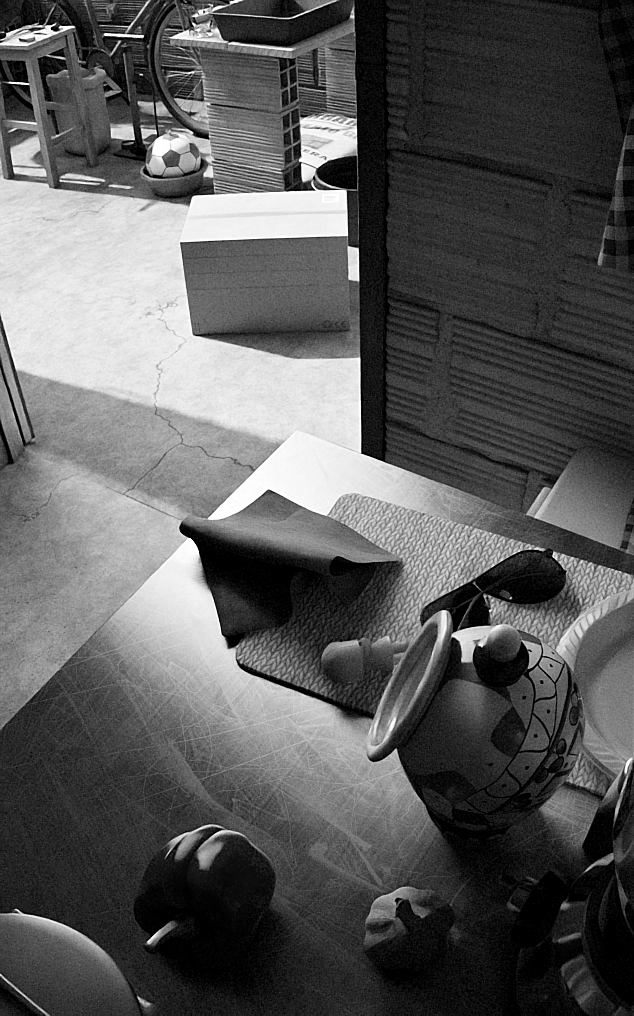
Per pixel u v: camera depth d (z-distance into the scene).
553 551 0.842
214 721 0.728
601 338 1.121
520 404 1.256
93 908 0.613
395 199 1.158
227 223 2.551
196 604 0.817
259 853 0.590
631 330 1.092
